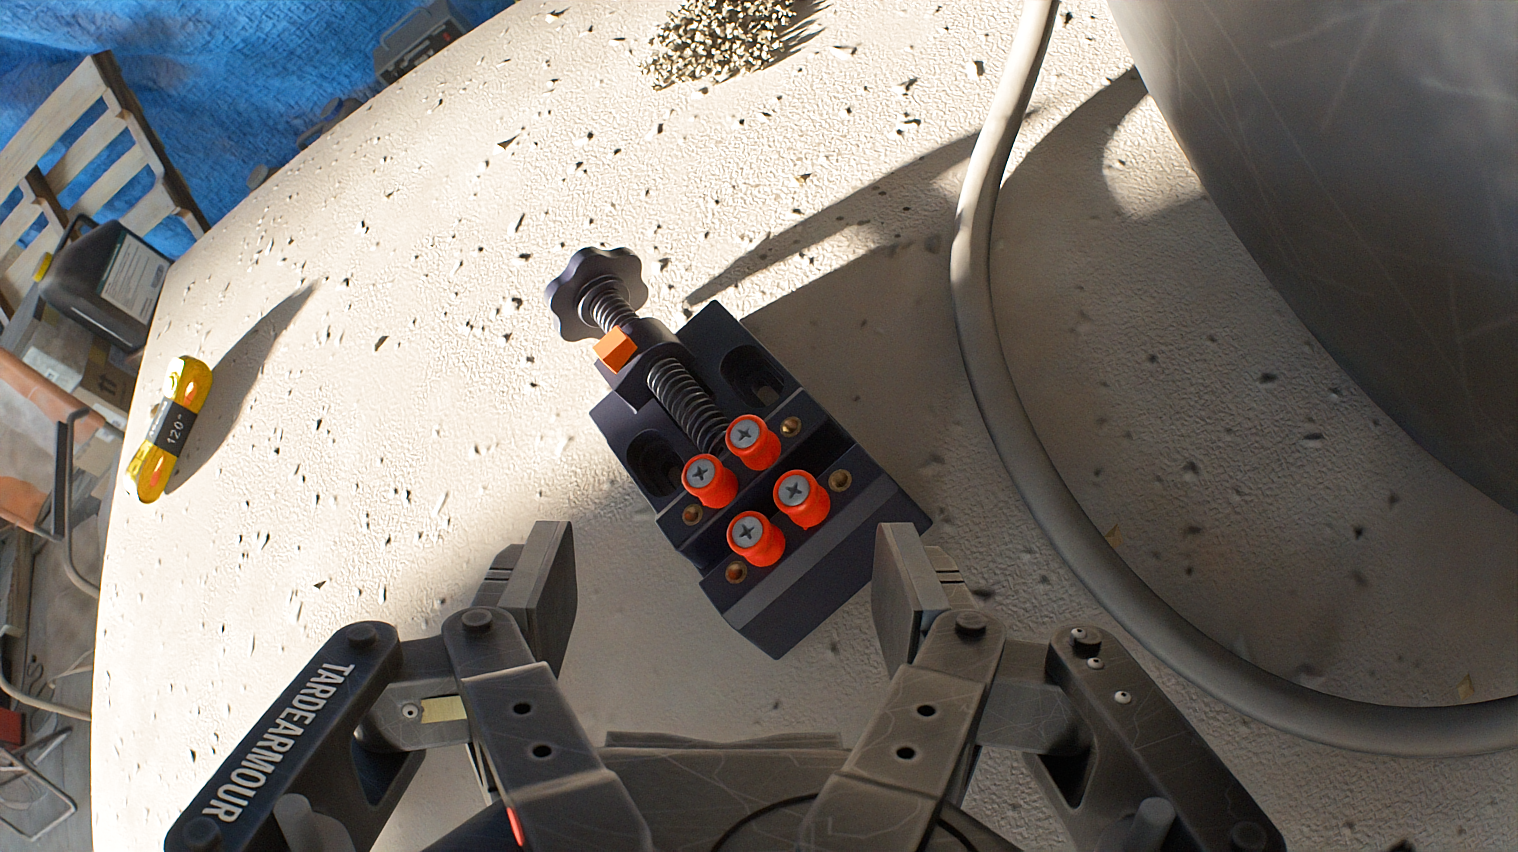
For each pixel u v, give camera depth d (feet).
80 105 5.173
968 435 0.789
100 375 5.290
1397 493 0.582
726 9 1.206
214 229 1.828
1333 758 0.531
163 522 1.377
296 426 1.264
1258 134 0.401
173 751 1.117
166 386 1.418
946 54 1.000
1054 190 0.854
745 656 0.794
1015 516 0.739
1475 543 0.528
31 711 7.151
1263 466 0.653
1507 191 0.231
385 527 1.072
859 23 1.092
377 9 6.489
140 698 1.215
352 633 0.392
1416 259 0.320
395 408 1.159
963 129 0.938
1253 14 0.331
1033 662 0.417
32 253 6.060
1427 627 0.528
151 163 5.825
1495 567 0.510
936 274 0.874
